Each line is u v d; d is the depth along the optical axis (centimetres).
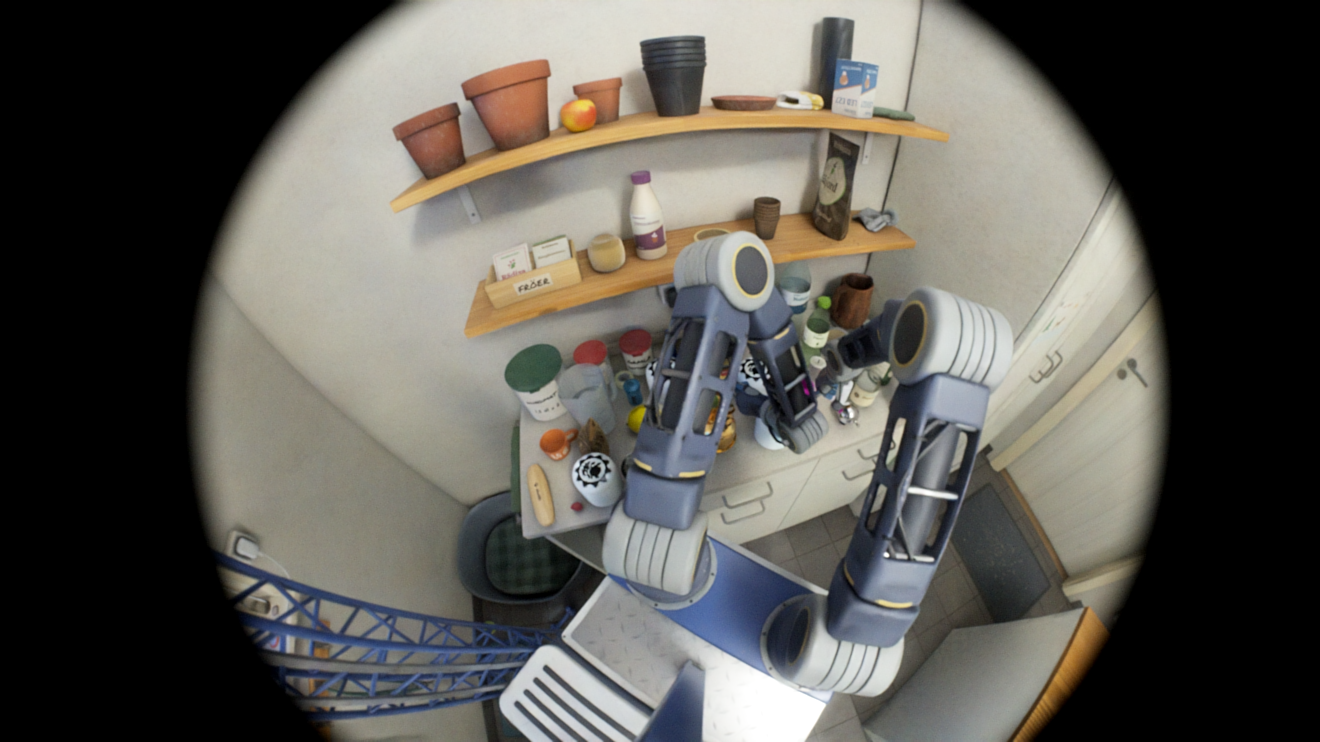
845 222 69.0
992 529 135.0
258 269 46.0
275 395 60.8
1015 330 56.6
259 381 55.4
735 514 104.5
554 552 149.1
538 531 73.5
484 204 62.0
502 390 106.4
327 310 63.3
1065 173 32.5
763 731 38.9
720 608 49.5
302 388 71.9
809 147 69.2
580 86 42.7
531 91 37.8
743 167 71.2
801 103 51.4
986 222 55.0
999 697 53.1
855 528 32.4
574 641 50.2
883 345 36.2
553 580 139.1
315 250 51.5
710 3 40.2
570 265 64.6
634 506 38.7
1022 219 45.9
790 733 38.1
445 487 140.7
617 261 67.1
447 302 76.7
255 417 52.8
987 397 23.5
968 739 48.2
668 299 90.2
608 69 47.8
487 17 33.3
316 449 73.8
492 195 61.1
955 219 63.2
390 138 43.3
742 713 41.2
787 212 83.5
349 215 50.3
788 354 49.0
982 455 162.6
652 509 38.2
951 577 126.2
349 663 16.2
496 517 159.2
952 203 62.0
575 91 44.1
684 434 37.2
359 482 89.9
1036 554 120.7
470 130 49.0
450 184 41.1
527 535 73.1
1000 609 109.7
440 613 107.5
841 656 27.8
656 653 48.6
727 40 46.9
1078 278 41.6
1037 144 35.1
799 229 77.5
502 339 91.5
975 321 22.5
